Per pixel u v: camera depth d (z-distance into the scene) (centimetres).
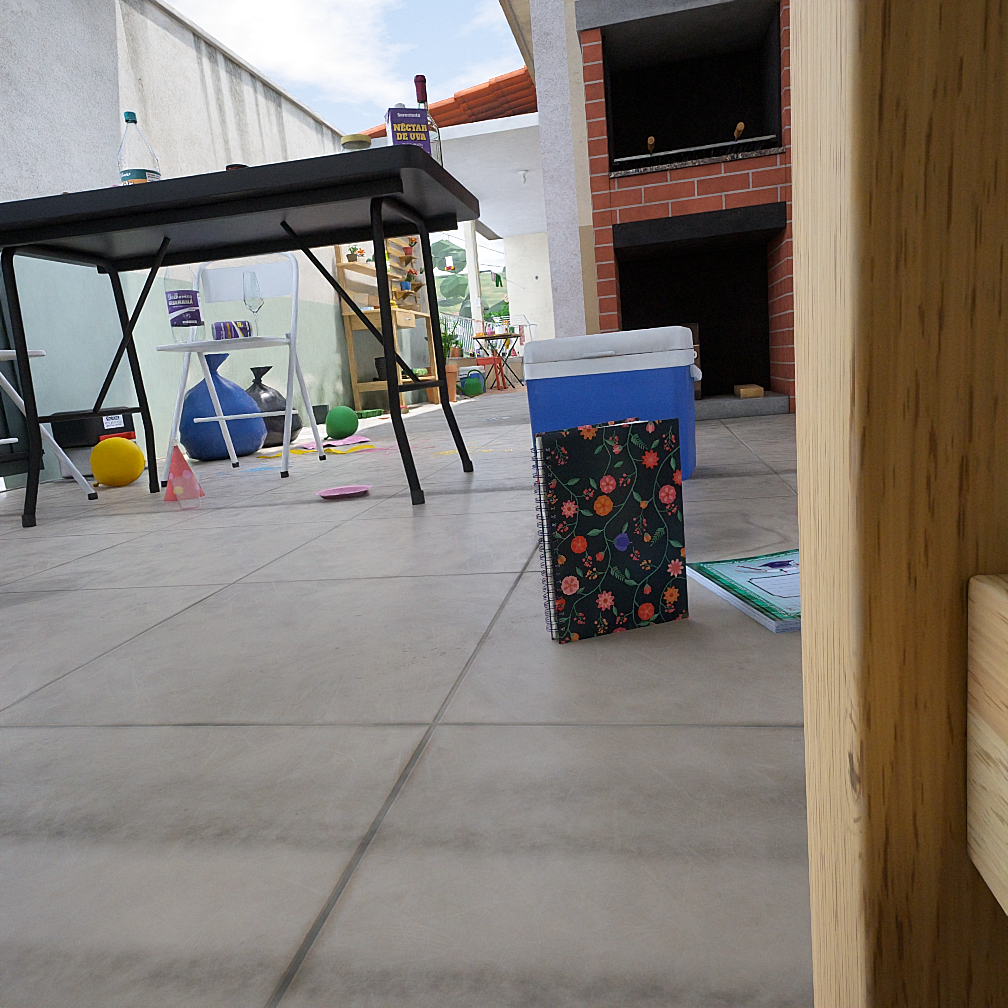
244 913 42.2
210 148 441.1
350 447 334.4
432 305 204.4
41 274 313.2
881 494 17.1
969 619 17.0
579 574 76.9
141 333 371.2
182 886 45.0
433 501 171.7
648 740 56.6
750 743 54.9
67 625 101.0
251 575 118.6
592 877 42.2
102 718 70.1
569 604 77.0
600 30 285.6
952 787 18.0
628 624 79.5
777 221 286.6
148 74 390.1
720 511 133.1
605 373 167.2
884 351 16.5
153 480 235.3
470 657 76.1
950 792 18.1
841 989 22.1
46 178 319.4
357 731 62.4
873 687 17.9
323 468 260.5
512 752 56.7
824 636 21.1
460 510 157.4
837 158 17.0
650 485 77.9
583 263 355.1
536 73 343.3
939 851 18.4
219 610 101.1
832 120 17.3
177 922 42.0
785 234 289.3
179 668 80.9
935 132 15.6
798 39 20.5
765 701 61.1
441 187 169.6
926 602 17.3
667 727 58.3
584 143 345.1
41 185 316.5
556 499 74.9
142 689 76.1
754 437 234.2
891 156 15.8
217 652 84.8
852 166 16.0
